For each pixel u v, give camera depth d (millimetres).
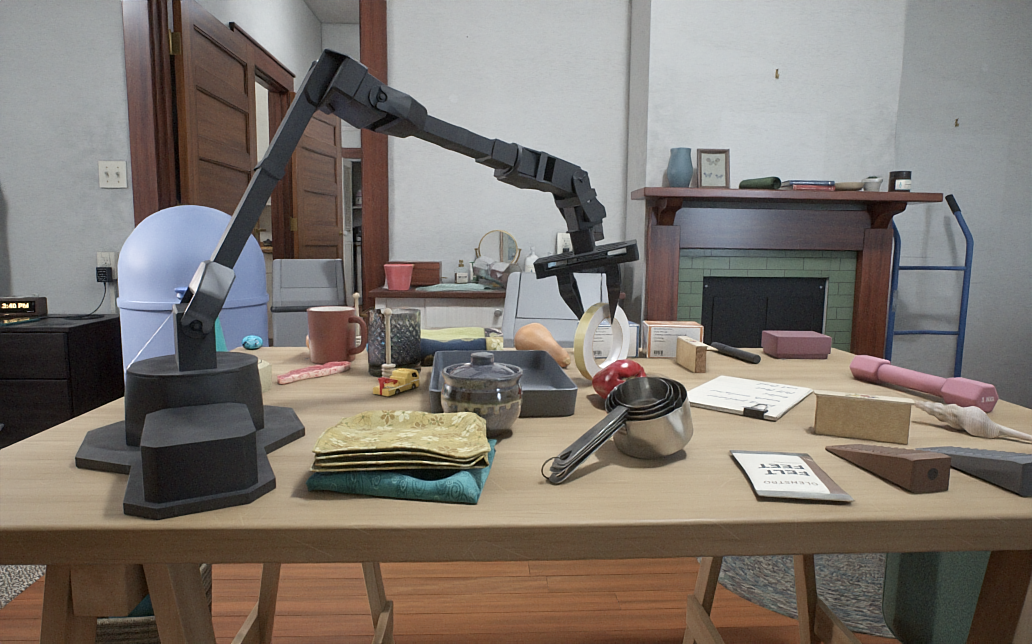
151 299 1852
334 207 5213
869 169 2355
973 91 2658
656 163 2315
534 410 723
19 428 2203
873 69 2311
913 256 2733
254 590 1606
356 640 1410
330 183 5102
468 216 2622
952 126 2672
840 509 476
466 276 2546
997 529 469
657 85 2281
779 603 1561
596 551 455
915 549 467
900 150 2674
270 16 4091
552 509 474
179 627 503
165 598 499
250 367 619
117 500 479
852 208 2370
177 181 2873
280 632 1435
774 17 2271
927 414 746
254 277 2030
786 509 476
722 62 2282
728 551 460
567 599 1584
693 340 1019
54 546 436
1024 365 2820
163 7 2525
